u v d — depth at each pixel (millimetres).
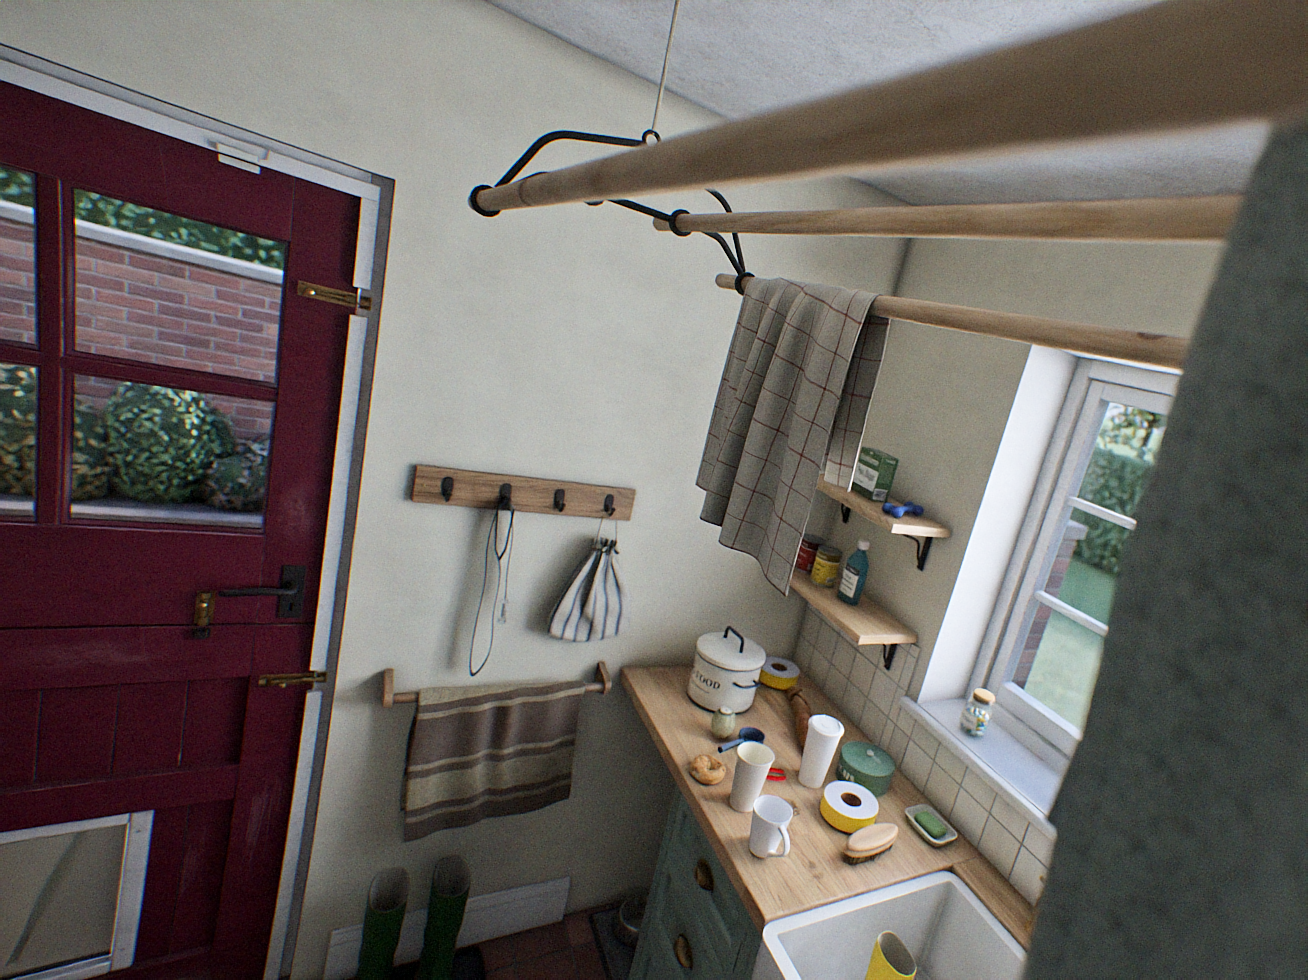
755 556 983
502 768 1851
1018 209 475
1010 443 1763
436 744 1740
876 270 2091
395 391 1534
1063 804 254
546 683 1868
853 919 1412
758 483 958
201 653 1540
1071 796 252
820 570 2089
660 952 1730
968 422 1843
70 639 1426
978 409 1818
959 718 1876
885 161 194
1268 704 202
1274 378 202
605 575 1874
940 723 1822
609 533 1907
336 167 1398
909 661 1927
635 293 1740
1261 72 108
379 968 1747
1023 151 156
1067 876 251
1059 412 1826
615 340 1751
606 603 1883
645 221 1698
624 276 1713
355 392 1515
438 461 1624
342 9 1308
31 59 1182
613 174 385
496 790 1870
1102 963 239
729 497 1014
